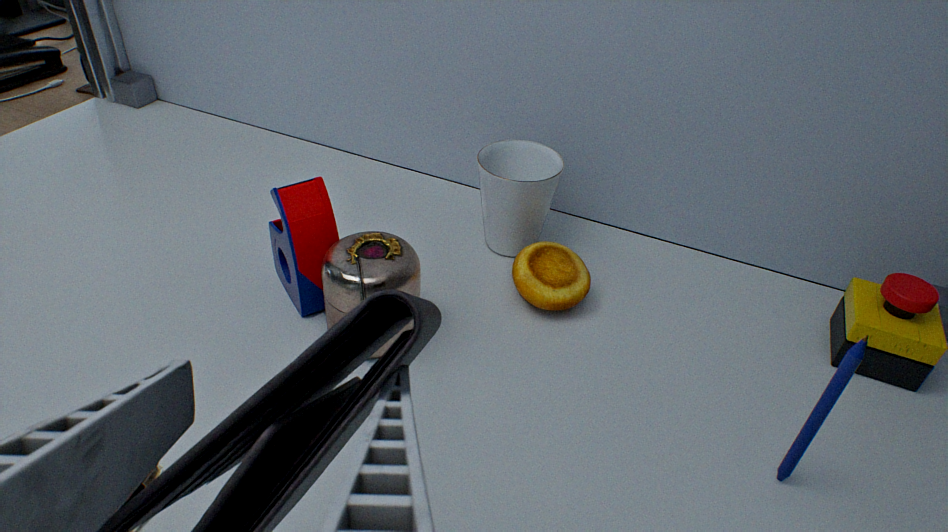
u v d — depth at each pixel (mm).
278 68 782
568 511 431
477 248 663
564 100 653
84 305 561
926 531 435
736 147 608
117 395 127
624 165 666
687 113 610
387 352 134
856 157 570
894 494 457
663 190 663
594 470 458
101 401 125
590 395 514
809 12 524
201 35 803
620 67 611
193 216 678
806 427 424
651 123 629
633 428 490
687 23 566
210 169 757
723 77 579
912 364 524
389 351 137
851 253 620
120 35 857
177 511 415
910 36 505
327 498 428
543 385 519
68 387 489
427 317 146
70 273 594
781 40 543
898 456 484
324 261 502
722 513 437
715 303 615
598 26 599
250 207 698
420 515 85
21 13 1411
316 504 424
